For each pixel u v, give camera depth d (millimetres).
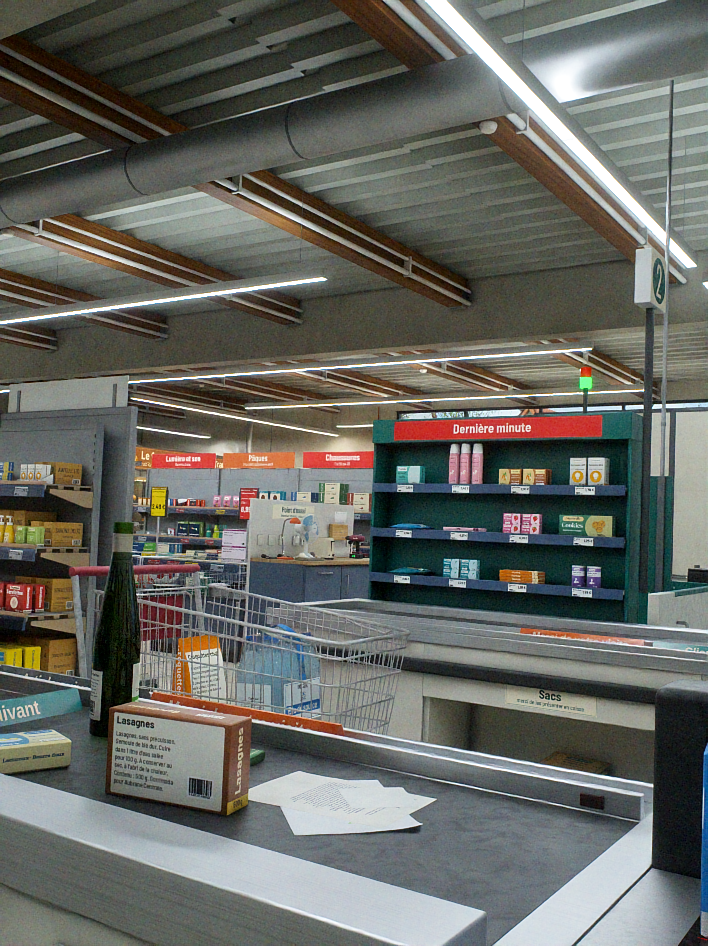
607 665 2798
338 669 3324
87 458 5918
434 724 3169
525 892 887
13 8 3613
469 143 6386
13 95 5151
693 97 5576
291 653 2598
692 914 849
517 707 2946
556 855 993
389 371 15567
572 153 6007
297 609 3525
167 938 824
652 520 4492
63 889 900
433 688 3112
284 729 1419
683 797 958
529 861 972
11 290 10071
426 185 7067
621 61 3923
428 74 4403
